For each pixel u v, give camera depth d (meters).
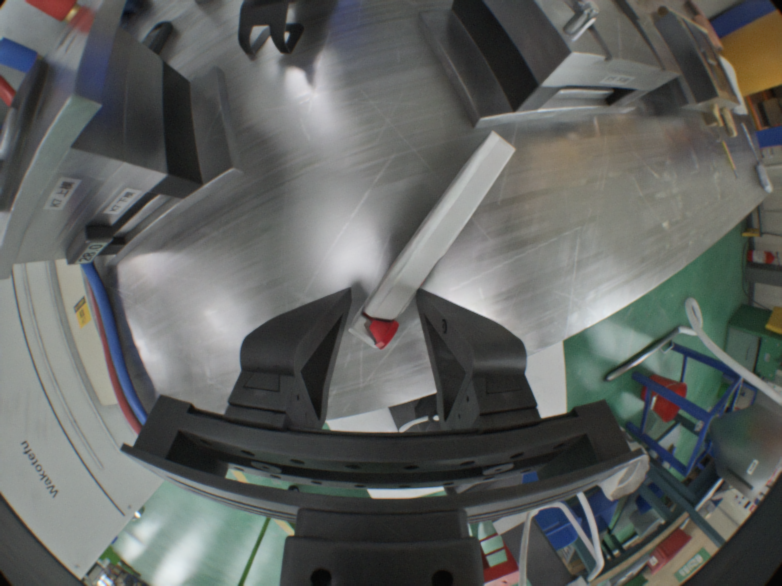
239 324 0.188
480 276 0.181
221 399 0.199
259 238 0.177
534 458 0.070
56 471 0.131
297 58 0.154
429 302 0.118
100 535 0.138
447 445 0.056
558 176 0.168
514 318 0.186
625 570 0.395
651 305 0.998
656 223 0.171
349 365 0.192
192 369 0.195
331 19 0.147
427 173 0.170
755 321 0.735
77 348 0.286
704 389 1.120
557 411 0.390
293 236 0.177
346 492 1.164
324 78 0.158
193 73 0.152
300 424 0.073
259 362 0.070
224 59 0.151
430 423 0.300
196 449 0.057
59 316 0.260
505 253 0.178
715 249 0.933
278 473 0.066
